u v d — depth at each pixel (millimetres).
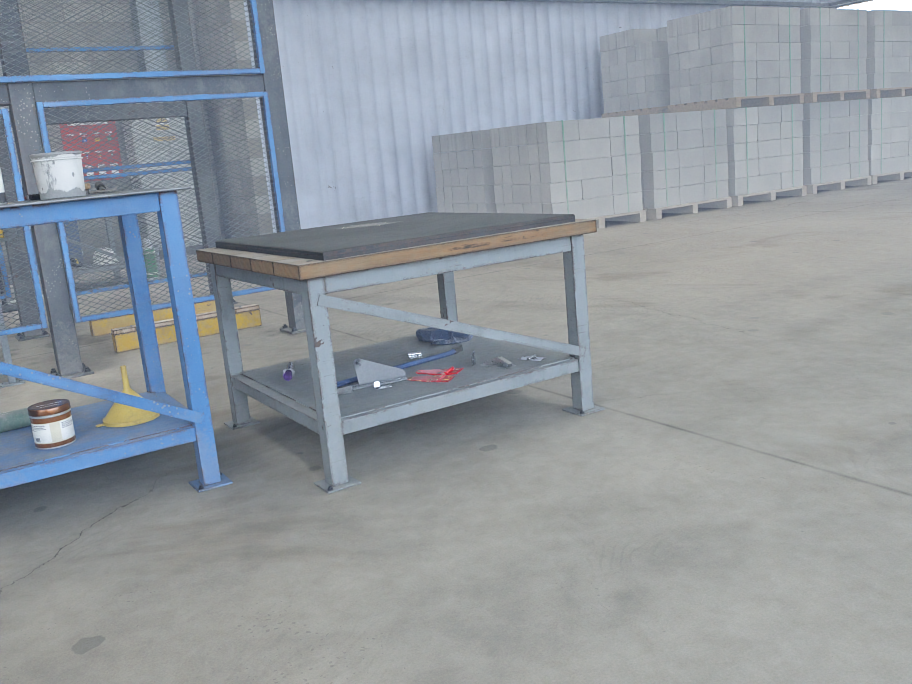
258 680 1503
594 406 2860
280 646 1604
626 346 3663
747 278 5028
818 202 9254
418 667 1499
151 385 2842
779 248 6114
